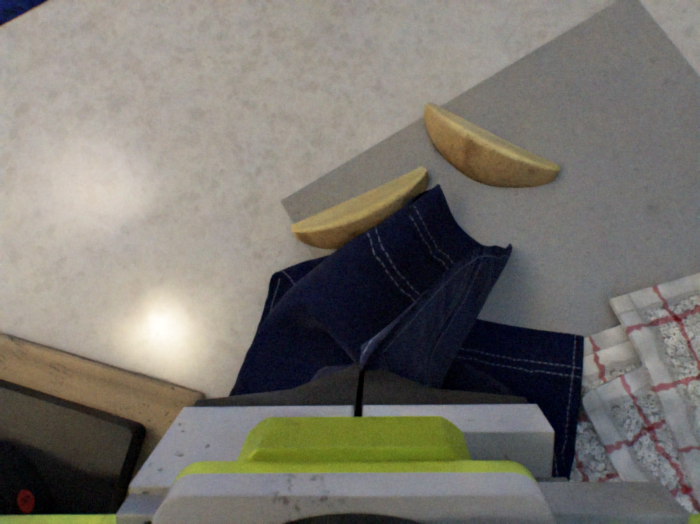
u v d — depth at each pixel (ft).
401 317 0.589
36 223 1.046
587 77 0.988
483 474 0.241
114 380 0.950
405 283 0.893
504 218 0.959
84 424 0.892
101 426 0.888
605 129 0.969
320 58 1.047
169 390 0.937
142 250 1.017
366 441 0.258
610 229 0.939
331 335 0.865
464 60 1.018
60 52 1.104
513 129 0.985
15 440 0.898
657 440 0.840
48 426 0.897
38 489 0.866
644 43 0.988
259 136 1.032
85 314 1.006
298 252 0.987
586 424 0.866
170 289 0.999
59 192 1.052
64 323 1.007
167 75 1.072
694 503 0.821
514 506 0.227
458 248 0.948
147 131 1.056
